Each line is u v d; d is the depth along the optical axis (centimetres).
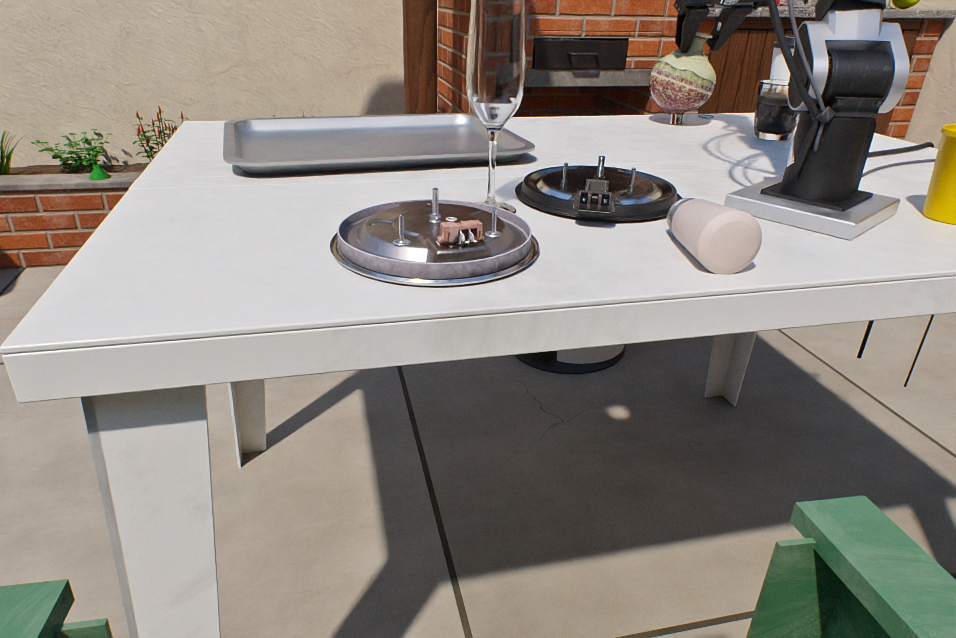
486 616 108.5
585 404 164.5
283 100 267.0
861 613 40.7
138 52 248.1
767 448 150.7
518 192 77.5
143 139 237.3
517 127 115.8
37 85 245.7
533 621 107.9
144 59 249.6
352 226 63.1
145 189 75.6
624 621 108.4
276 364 48.2
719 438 153.6
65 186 221.0
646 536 125.3
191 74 255.4
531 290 53.5
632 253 61.6
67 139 255.7
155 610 58.4
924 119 274.7
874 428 159.0
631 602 111.8
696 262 60.0
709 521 129.4
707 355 188.5
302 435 150.2
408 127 110.7
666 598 112.8
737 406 165.7
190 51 251.8
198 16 247.4
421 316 49.2
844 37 66.8
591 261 59.5
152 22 244.9
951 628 32.8
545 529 126.2
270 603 109.7
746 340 157.1
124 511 53.6
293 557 118.5
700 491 137.1
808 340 198.5
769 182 79.0
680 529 127.2
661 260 60.2
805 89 66.4
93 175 224.4
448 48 251.7
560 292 53.3
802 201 71.5
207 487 54.5
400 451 146.0
